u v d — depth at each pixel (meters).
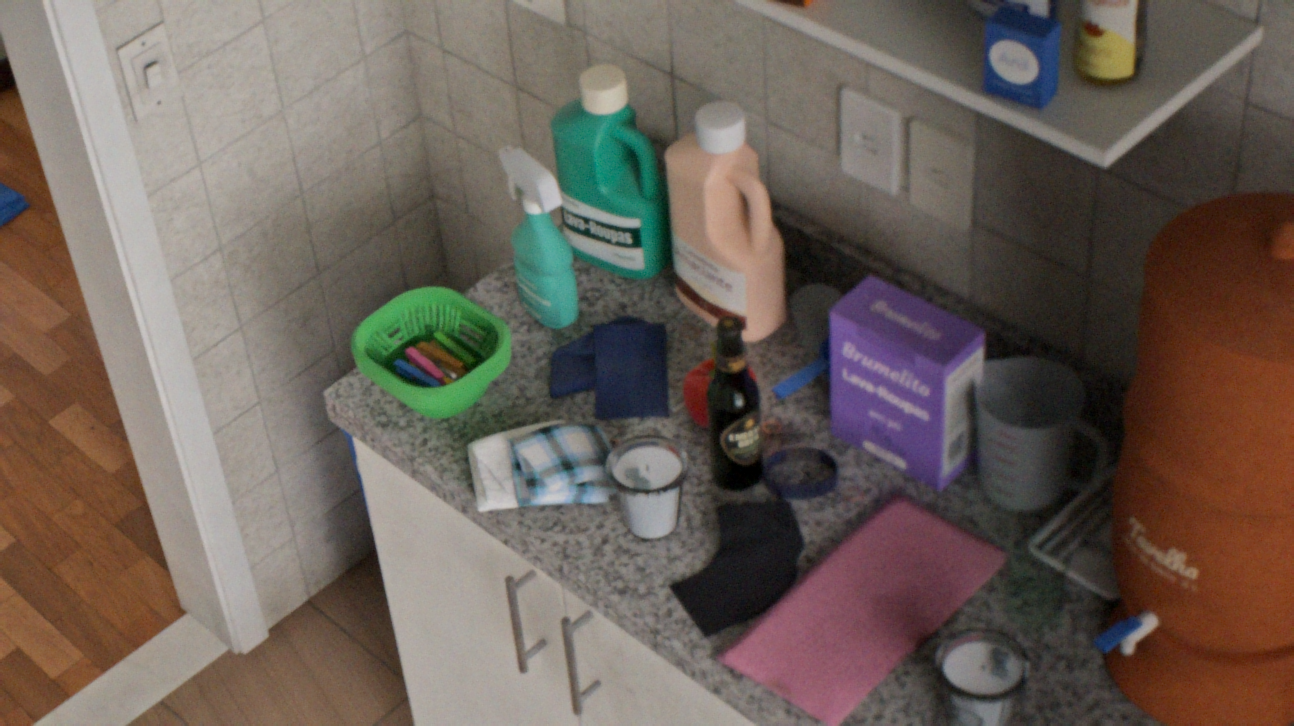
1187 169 2.139
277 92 3.109
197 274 3.181
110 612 3.774
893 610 2.310
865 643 2.288
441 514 2.735
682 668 2.379
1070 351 2.427
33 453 4.102
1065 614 2.269
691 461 2.538
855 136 2.517
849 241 2.635
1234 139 2.069
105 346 3.322
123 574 3.831
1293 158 2.022
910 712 2.226
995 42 1.934
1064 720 2.177
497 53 3.046
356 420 2.719
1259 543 1.924
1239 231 1.862
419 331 2.743
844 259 2.634
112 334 3.267
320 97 3.165
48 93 2.944
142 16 2.897
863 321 2.370
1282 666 2.070
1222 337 1.807
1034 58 1.914
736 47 2.614
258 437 3.428
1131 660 2.171
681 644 2.353
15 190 4.705
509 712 2.908
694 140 2.568
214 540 3.458
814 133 2.584
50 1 2.788
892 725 2.219
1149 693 2.151
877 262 2.599
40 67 2.916
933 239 2.514
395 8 3.173
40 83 2.947
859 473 2.470
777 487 2.458
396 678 3.538
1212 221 1.889
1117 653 2.194
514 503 2.535
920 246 2.540
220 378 3.313
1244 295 1.813
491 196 3.276
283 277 3.293
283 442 3.469
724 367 2.378
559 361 2.696
